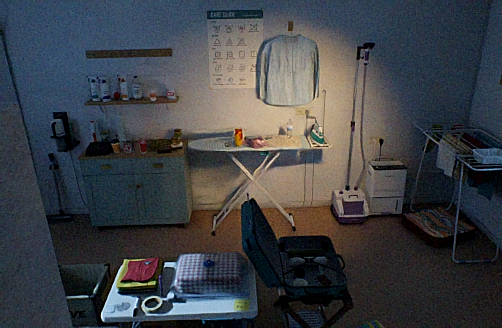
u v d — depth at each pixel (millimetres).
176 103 4000
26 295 719
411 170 4344
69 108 3992
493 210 3786
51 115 4015
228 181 4340
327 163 4288
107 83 3794
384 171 4025
